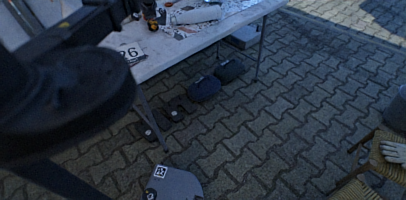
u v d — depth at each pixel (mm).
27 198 1123
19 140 162
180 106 1576
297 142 1349
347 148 1310
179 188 1004
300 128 1427
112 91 198
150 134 1374
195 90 1580
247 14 1069
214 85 1621
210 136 1392
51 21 1043
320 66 1899
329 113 1512
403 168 870
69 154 1308
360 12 2682
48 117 172
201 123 1471
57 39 263
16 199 1117
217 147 1333
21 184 1175
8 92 154
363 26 2418
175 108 1530
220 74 1726
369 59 1966
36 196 1128
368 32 2319
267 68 1890
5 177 1207
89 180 1191
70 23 293
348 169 1213
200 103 1605
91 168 1241
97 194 453
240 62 1827
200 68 1902
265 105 1580
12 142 160
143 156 1294
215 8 970
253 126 1444
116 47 871
